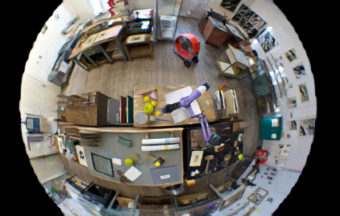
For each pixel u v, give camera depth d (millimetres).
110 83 1835
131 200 1161
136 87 975
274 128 1340
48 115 834
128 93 1847
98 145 789
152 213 804
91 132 733
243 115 2113
